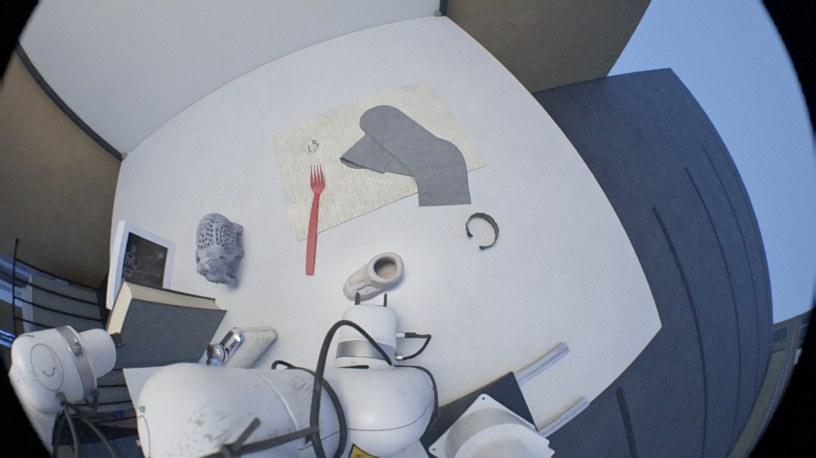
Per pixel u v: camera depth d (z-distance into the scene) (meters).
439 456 0.285
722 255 1.065
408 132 0.512
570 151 0.505
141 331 0.210
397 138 0.504
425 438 0.302
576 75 1.560
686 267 1.083
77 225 0.575
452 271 0.422
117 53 0.292
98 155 0.493
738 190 1.305
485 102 0.553
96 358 0.101
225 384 0.083
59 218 0.449
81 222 0.589
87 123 0.352
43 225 0.357
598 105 1.572
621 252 0.419
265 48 0.597
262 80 0.613
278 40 0.595
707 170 1.387
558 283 0.406
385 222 0.454
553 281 0.408
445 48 0.634
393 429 0.138
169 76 0.479
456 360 0.370
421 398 0.184
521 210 0.457
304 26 0.593
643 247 1.162
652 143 1.459
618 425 0.790
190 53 0.467
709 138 1.575
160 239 0.396
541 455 0.221
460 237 0.442
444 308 0.401
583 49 1.271
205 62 0.523
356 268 0.427
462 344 0.379
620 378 0.328
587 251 0.424
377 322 0.310
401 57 0.618
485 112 0.541
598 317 0.377
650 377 0.865
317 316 0.399
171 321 0.267
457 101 0.553
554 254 0.425
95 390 0.081
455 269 0.423
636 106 1.611
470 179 0.481
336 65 0.614
